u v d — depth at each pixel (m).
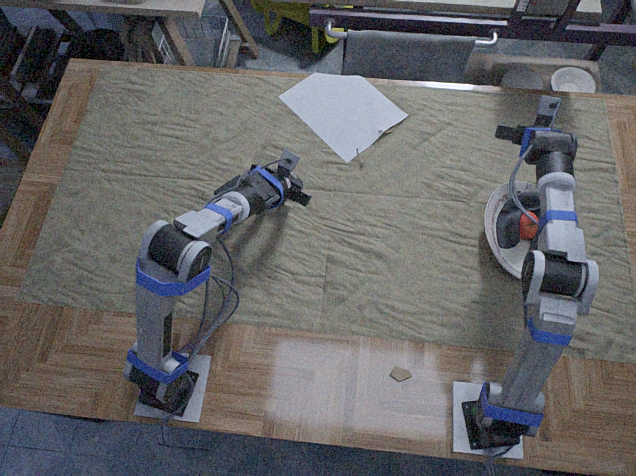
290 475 1.677
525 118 1.309
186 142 1.302
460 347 1.068
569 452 0.980
